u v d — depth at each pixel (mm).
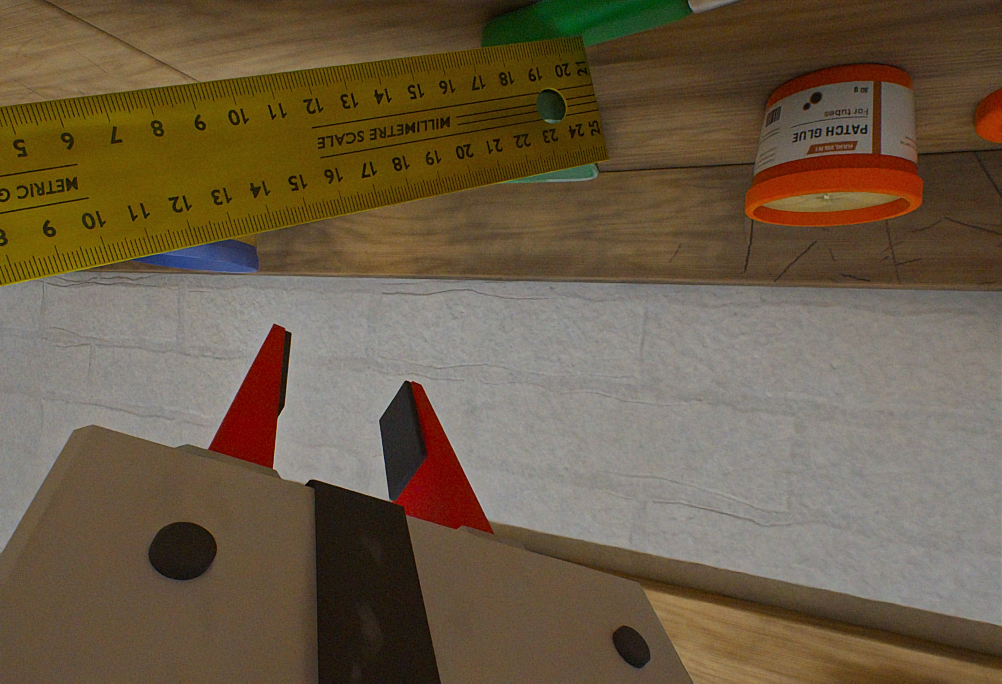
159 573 55
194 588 56
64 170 139
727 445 358
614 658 84
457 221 412
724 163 340
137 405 577
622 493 384
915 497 320
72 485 57
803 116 225
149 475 63
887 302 326
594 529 391
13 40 249
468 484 132
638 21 176
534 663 74
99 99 141
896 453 323
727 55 220
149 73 272
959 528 311
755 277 334
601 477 390
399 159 167
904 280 305
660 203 355
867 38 202
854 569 331
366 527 75
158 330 567
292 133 157
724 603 342
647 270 358
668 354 373
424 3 200
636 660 84
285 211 157
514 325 416
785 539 345
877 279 310
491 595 80
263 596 59
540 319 409
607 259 368
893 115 215
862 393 330
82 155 140
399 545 76
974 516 309
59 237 139
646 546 377
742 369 356
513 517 415
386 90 165
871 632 318
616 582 101
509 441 417
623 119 287
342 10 208
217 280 536
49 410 635
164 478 64
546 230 385
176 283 557
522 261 391
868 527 328
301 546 68
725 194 341
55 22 231
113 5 215
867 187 212
